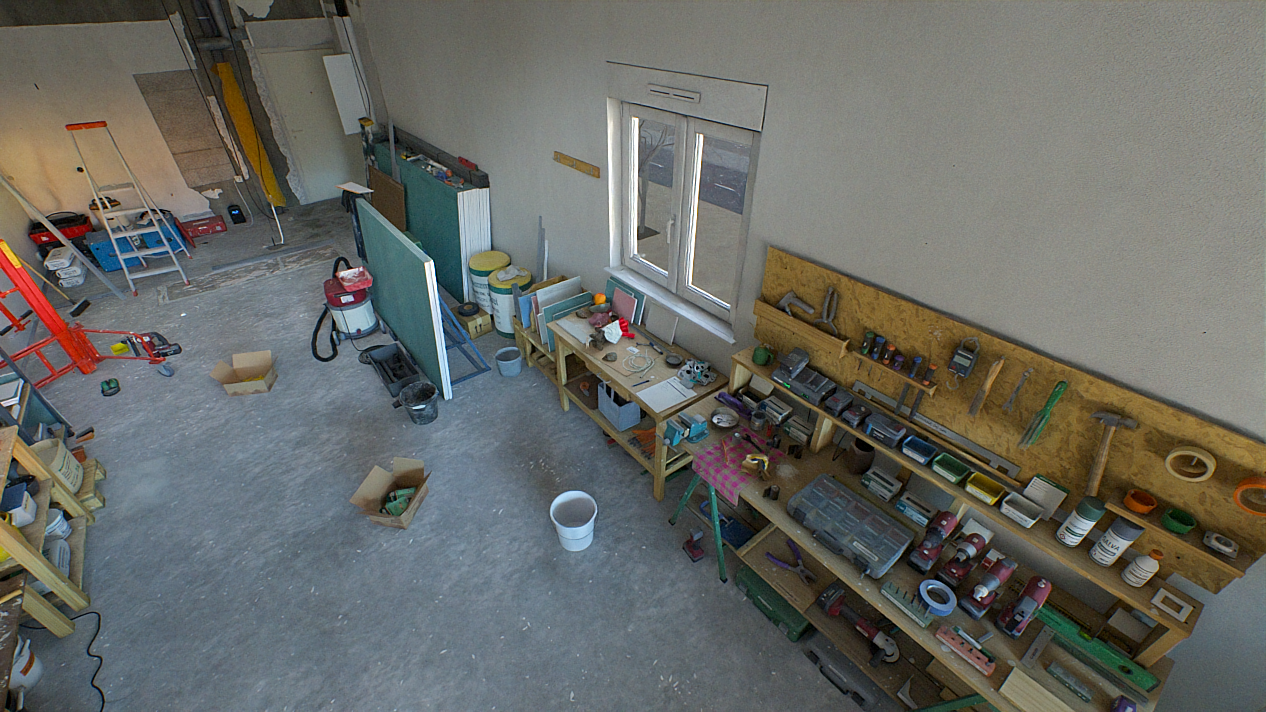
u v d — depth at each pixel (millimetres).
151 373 4740
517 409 4252
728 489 2508
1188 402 1583
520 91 3989
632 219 3621
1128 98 1452
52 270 6518
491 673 2637
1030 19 1553
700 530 3024
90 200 6833
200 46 6496
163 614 2916
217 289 6031
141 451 3945
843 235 2288
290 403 4365
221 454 3904
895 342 2224
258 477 3715
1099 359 1719
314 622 2864
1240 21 1257
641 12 2744
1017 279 1823
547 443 3935
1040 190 1682
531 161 4245
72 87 6289
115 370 4787
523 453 3856
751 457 2552
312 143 7996
